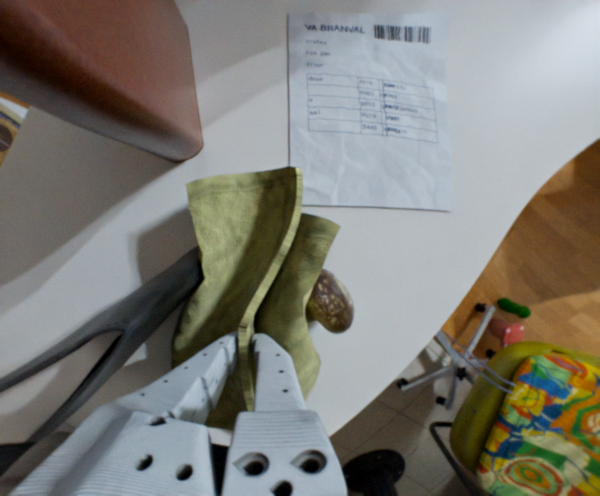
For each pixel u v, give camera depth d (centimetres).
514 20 11.7
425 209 13.7
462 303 96.2
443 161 13.1
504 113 12.4
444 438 109.6
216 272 11.6
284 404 6.7
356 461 110.0
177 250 14.4
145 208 14.0
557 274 93.0
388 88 12.5
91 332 6.0
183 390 7.3
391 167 13.3
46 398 16.9
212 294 12.0
